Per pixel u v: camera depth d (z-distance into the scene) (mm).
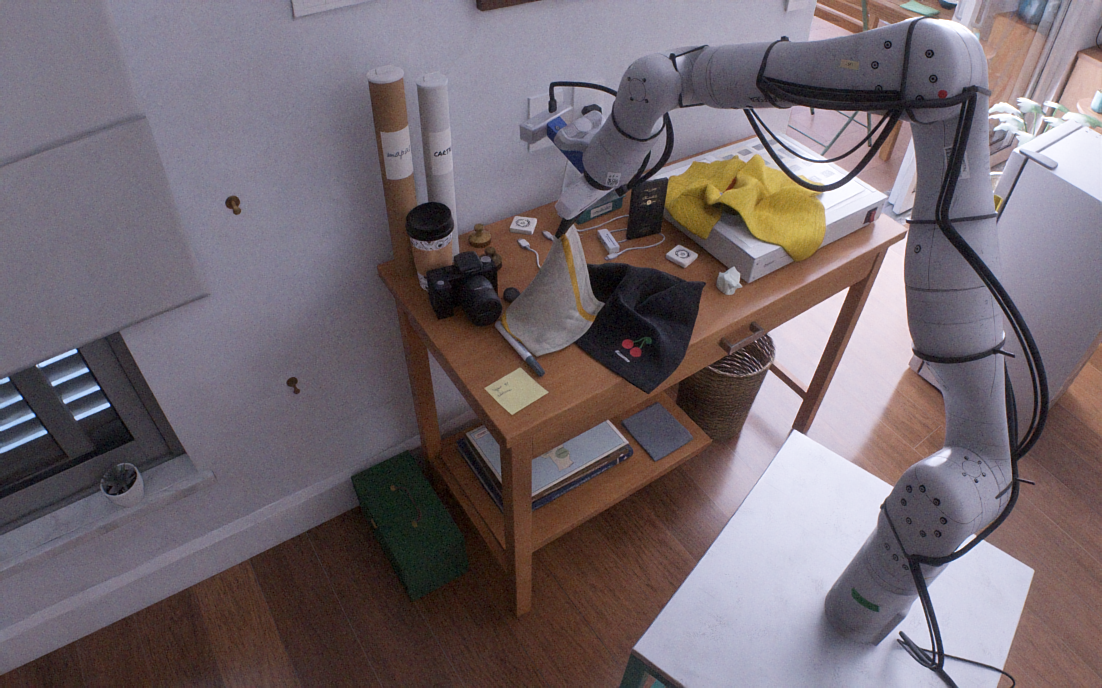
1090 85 3014
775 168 1541
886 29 533
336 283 1366
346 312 1427
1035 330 1794
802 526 954
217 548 1603
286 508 1667
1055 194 1602
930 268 582
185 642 1521
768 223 1366
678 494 1889
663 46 1474
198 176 1063
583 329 1234
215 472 1474
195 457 1413
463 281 1235
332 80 1101
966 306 571
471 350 1199
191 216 1097
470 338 1220
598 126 932
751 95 675
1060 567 1707
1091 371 2271
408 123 1239
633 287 1248
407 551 1548
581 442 1706
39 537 1298
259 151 1102
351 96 1140
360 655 1535
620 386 1169
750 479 1928
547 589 1679
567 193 946
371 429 1696
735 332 1354
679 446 1785
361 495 1649
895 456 1991
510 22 1226
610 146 863
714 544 933
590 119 927
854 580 782
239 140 1069
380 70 1061
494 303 1205
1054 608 1619
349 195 1260
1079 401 2163
